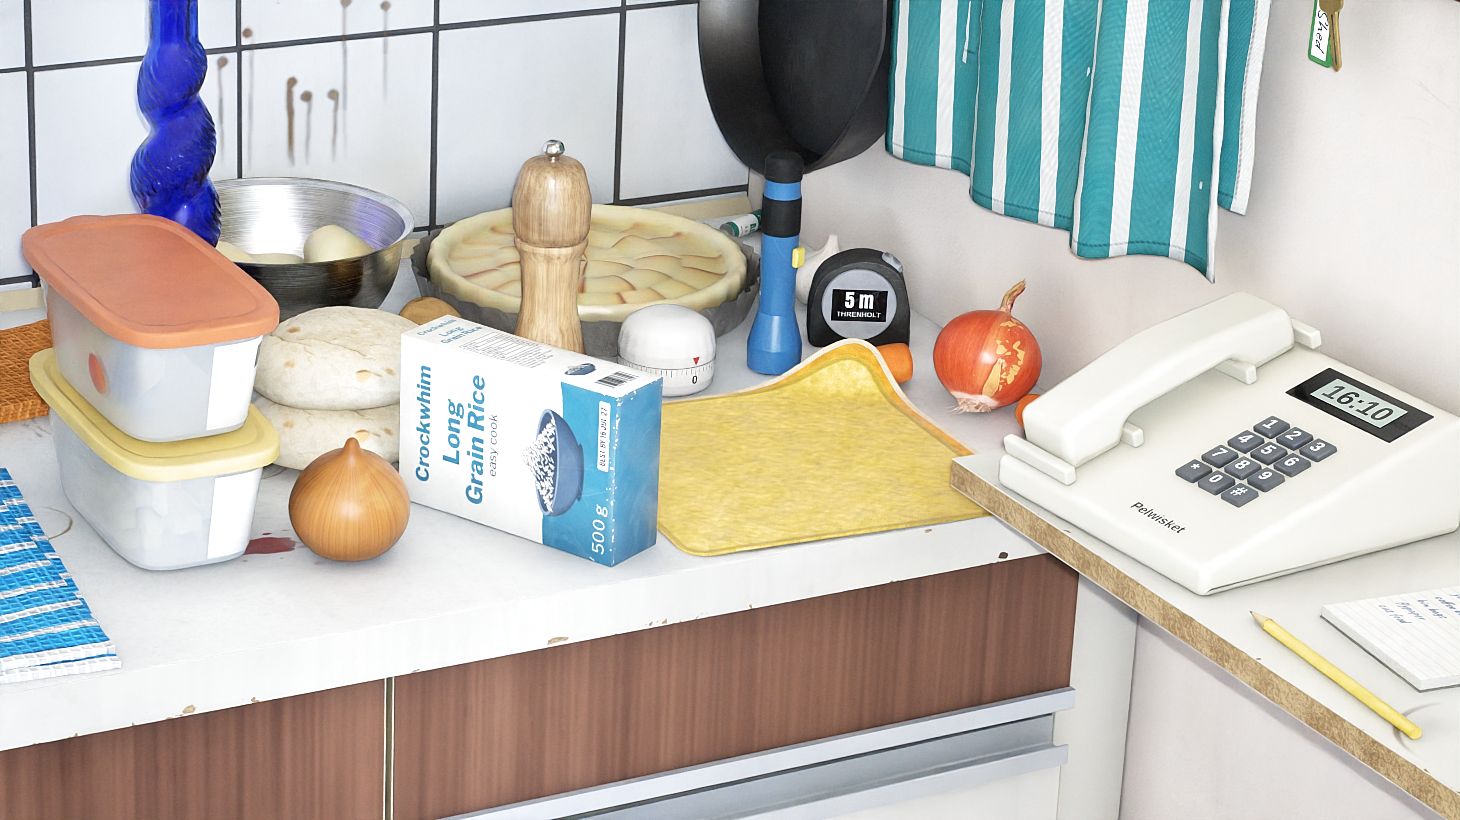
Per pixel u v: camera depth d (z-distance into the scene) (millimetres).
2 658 2046
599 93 2778
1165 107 2279
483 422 2245
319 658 2114
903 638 2350
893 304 2577
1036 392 2529
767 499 2319
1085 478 2118
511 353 2240
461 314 2573
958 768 2405
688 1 2790
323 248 2531
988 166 2418
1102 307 2458
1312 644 1973
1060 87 2357
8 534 2205
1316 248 2241
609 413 2184
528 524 2247
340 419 2326
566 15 2743
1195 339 2155
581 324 2539
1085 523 2098
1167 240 2312
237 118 2639
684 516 2287
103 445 2151
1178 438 2136
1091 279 2465
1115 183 2295
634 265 2652
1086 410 2121
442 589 2178
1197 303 2360
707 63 2747
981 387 2461
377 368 2309
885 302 2576
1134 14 2258
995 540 2331
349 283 2477
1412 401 2121
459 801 2223
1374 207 2186
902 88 2522
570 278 2443
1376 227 2187
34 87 2555
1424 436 2088
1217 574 2021
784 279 2518
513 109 2747
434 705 2190
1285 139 2254
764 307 2529
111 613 2126
